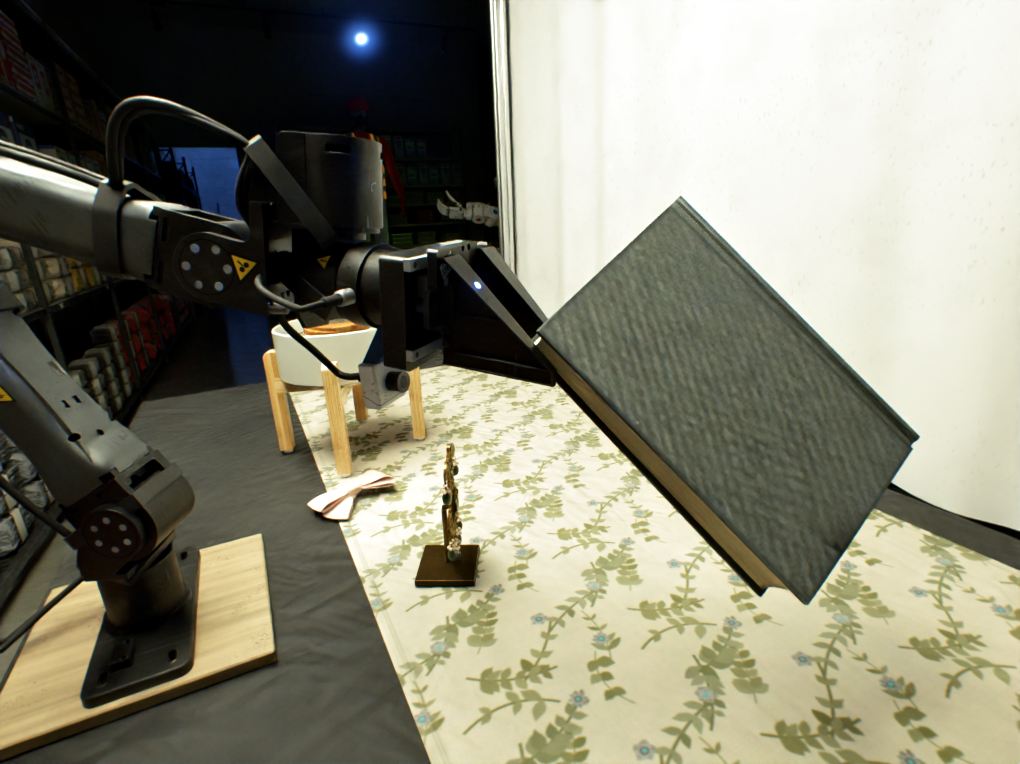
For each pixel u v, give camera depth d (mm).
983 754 346
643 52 934
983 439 576
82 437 418
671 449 304
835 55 647
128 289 5557
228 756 371
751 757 352
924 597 483
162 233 359
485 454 823
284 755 370
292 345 738
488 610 496
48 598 525
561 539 598
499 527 627
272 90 6534
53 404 412
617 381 308
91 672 420
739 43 764
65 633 477
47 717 394
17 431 406
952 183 566
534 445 846
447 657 445
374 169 361
